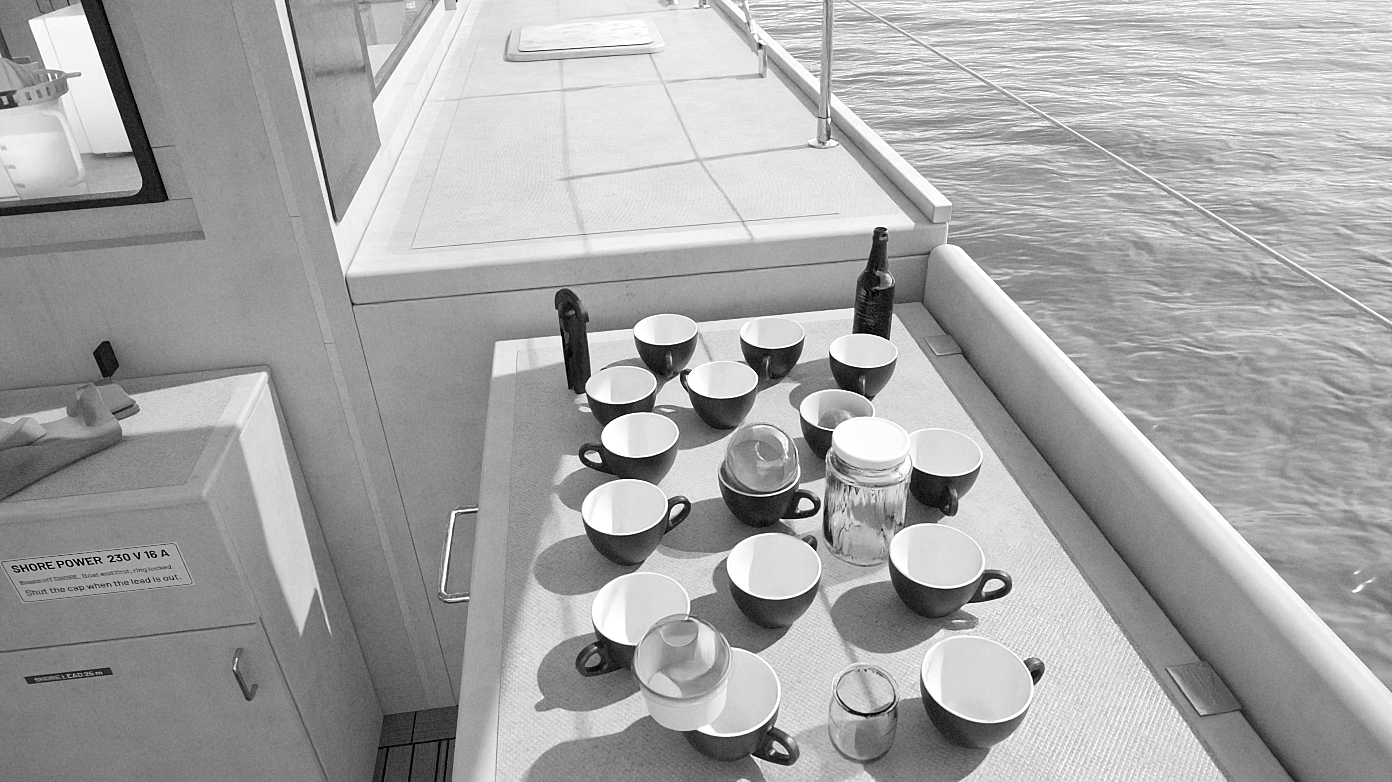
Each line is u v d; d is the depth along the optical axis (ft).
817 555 3.146
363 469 5.487
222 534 4.209
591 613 2.946
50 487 4.085
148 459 4.253
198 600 4.383
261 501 4.721
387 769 6.235
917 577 3.304
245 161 4.446
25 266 4.550
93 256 4.576
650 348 4.482
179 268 4.676
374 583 5.962
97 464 4.229
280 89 4.296
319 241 4.712
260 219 4.606
